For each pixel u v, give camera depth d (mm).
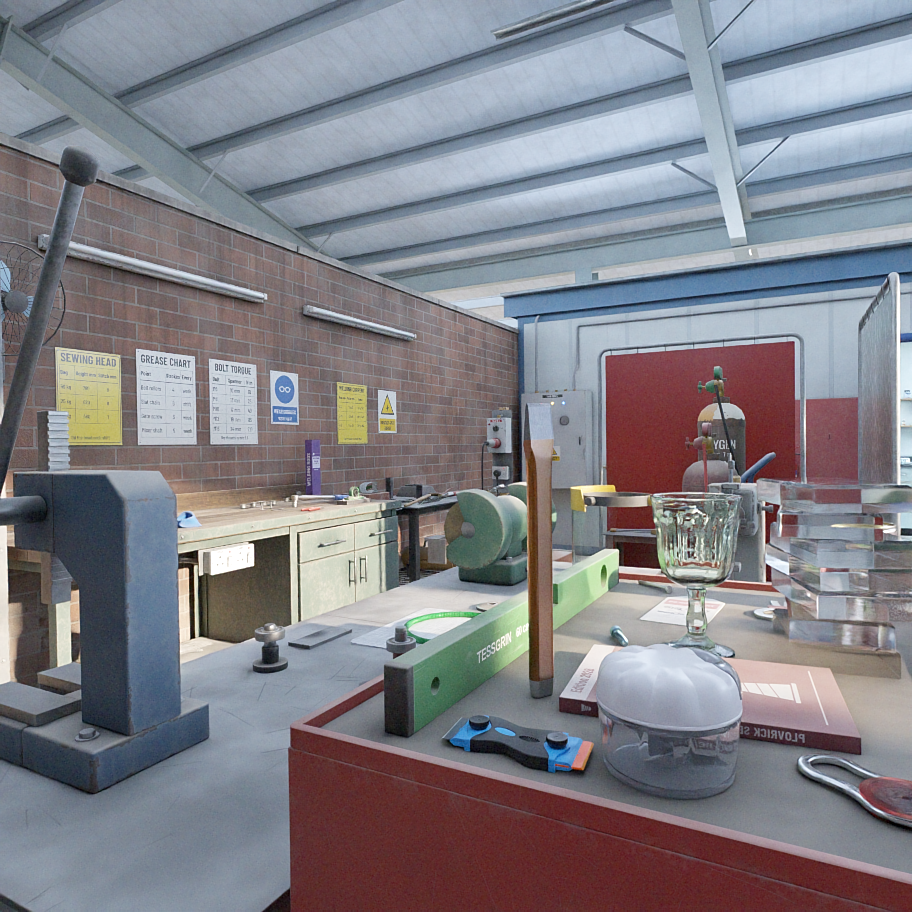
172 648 756
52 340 2786
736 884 339
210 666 1069
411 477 5280
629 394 4271
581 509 1725
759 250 11726
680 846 352
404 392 5194
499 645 622
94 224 2951
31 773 722
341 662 1080
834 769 428
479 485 6360
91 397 2932
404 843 436
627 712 403
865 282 5664
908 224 8994
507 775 406
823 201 10139
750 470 3003
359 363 4679
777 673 573
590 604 877
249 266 3766
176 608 761
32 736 722
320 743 469
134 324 3124
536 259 11600
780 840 353
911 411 8443
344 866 461
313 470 4023
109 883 537
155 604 737
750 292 6095
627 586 984
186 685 984
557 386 7008
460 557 1593
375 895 449
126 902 514
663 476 4184
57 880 541
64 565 755
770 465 3891
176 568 761
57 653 2109
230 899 516
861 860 335
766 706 502
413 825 433
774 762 438
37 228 2734
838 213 9407
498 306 15148
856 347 5708
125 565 706
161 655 743
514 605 665
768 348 3881
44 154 2745
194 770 724
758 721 475
